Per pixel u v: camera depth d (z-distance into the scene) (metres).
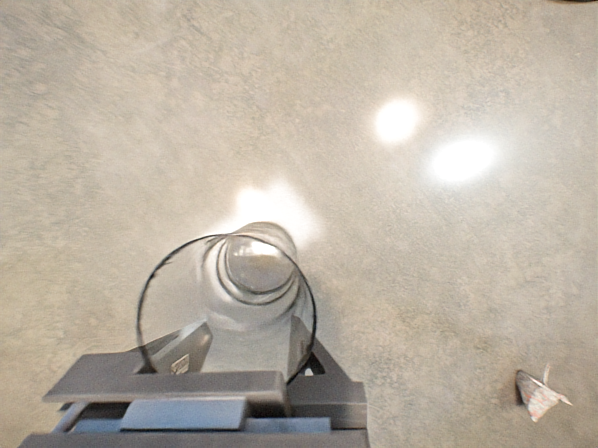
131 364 0.088
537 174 0.236
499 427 0.246
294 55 0.221
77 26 0.213
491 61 0.229
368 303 0.235
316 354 0.107
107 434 0.068
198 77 0.219
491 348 0.242
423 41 0.226
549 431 0.249
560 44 0.231
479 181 0.234
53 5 0.211
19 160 0.215
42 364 0.224
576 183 0.238
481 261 0.238
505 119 0.232
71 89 0.215
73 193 0.219
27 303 0.221
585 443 0.251
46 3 0.211
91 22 0.213
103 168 0.219
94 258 0.222
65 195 0.218
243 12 0.218
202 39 0.217
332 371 0.099
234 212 0.225
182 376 0.081
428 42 0.226
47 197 0.218
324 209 0.229
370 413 0.240
